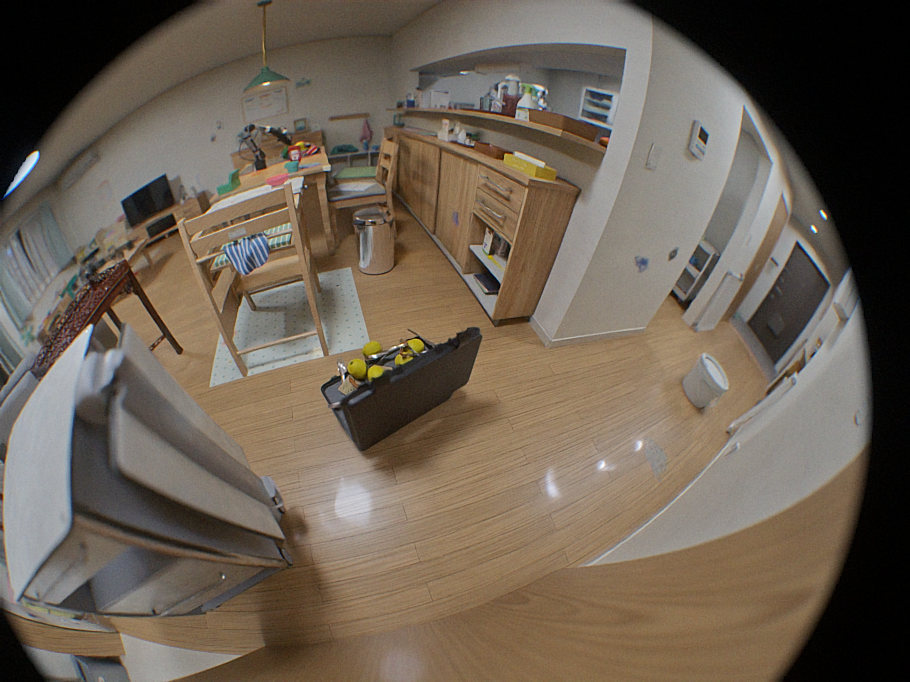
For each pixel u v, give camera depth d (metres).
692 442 1.160
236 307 1.249
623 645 0.203
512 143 1.060
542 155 0.926
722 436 1.181
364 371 1.097
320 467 1.079
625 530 0.940
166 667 0.511
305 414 1.200
